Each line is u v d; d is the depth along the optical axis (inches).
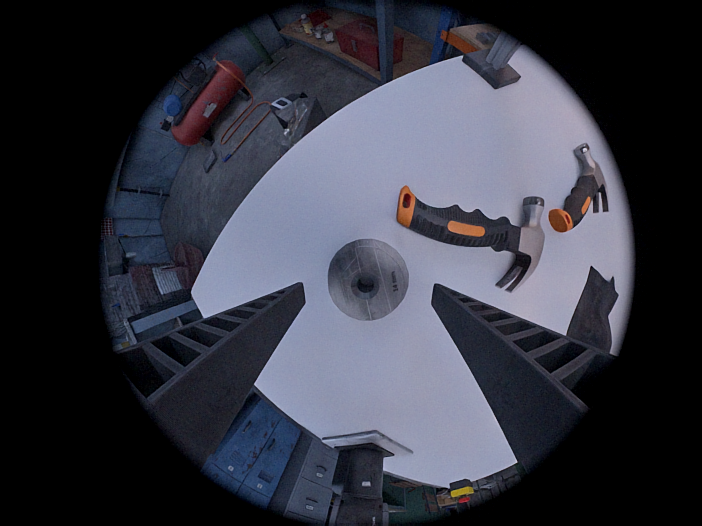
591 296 4.05
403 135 4.60
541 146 3.72
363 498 3.45
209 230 42.03
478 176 4.49
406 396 6.14
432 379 5.84
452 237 4.24
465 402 5.90
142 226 36.52
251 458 21.95
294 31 20.12
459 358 5.55
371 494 3.62
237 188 38.37
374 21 17.86
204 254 43.89
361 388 6.32
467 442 6.54
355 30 14.83
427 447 6.90
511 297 4.93
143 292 24.42
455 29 7.61
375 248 4.37
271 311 2.49
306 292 5.85
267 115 33.84
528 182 4.17
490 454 6.80
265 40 21.73
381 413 6.53
